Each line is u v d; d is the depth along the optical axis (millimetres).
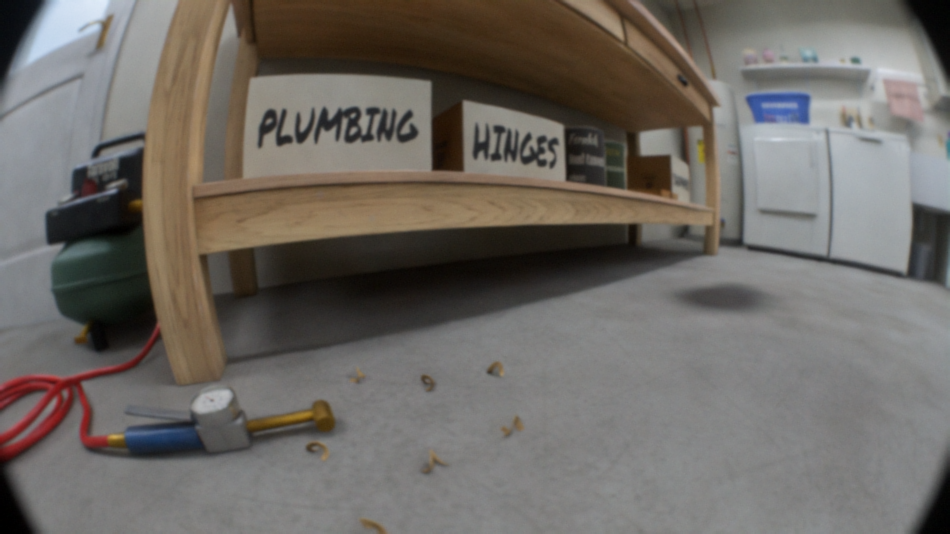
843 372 193
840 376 190
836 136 847
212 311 311
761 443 162
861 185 762
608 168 936
